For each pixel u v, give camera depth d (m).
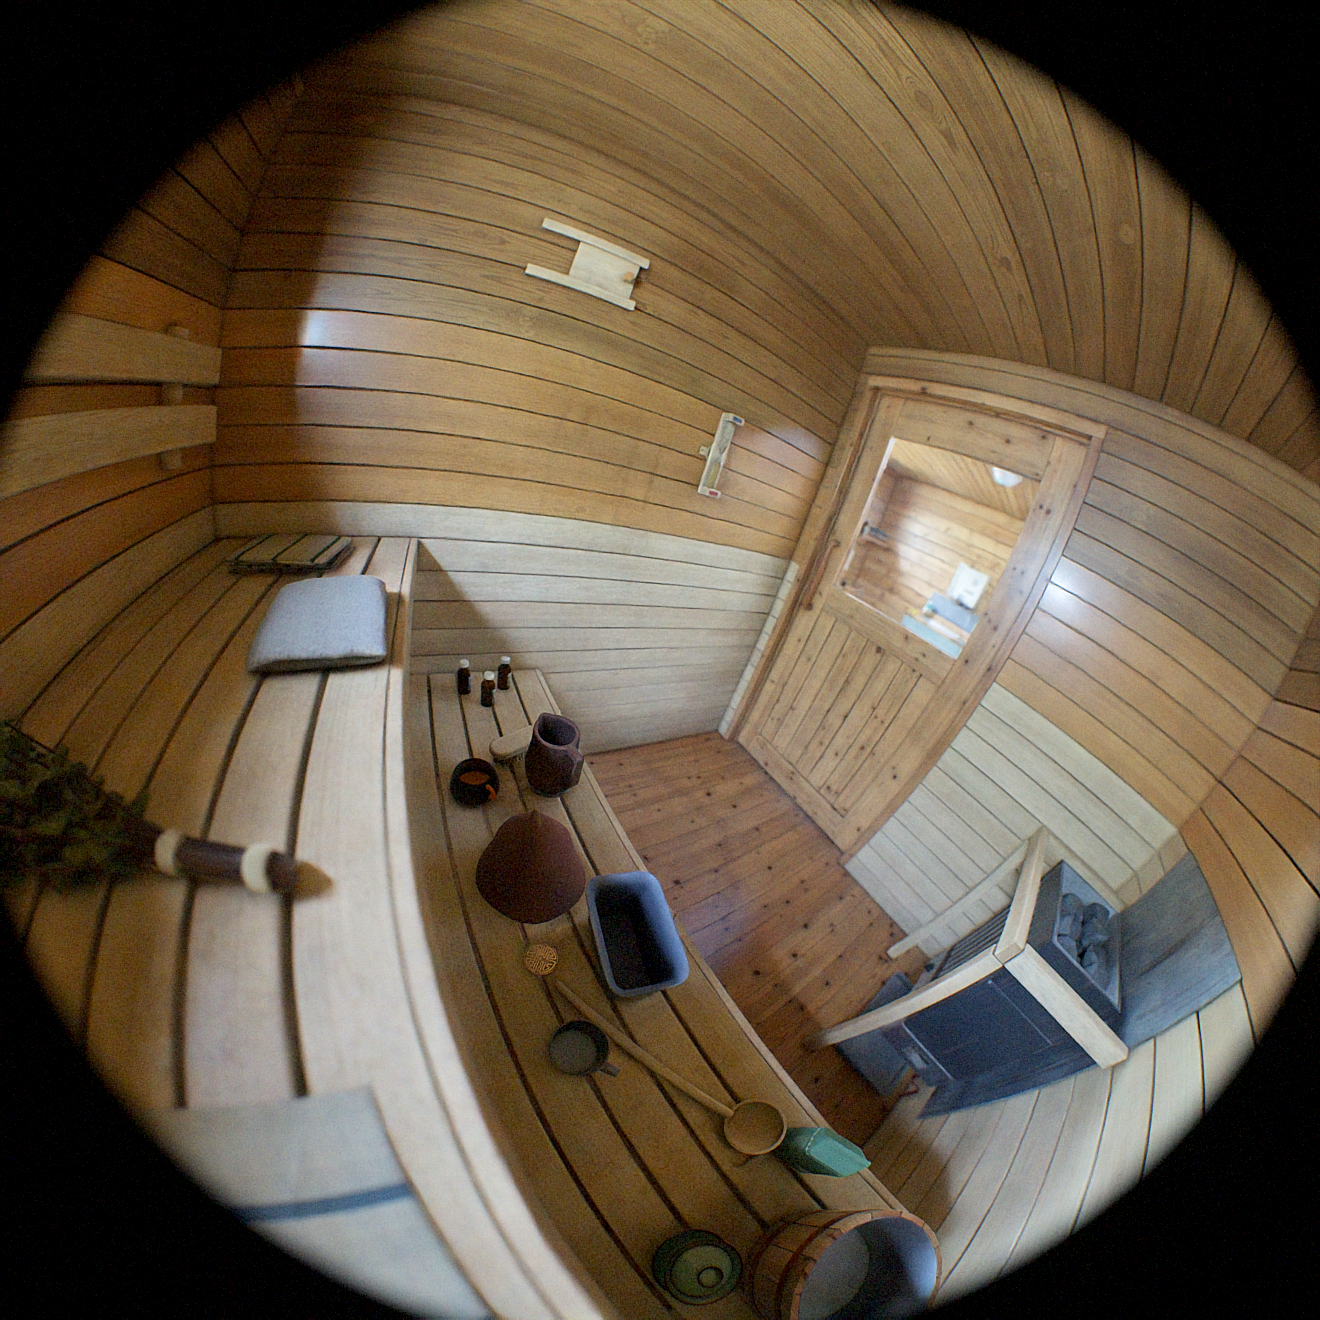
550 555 1.119
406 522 0.840
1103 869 0.630
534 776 0.813
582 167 0.468
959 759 1.100
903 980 0.981
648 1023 0.475
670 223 0.656
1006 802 0.946
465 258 0.528
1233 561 0.322
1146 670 0.584
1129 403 0.485
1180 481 0.420
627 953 0.581
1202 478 0.357
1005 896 0.894
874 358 1.190
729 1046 0.458
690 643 1.658
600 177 0.503
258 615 0.401
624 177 0.522
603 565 1.234
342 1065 0.100
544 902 0.589
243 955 0.117
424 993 0.162
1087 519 0.697
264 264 0.282
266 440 0.524
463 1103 0.112
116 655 0.204
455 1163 0.079
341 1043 0.110
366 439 0.671
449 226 0.456
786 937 1.132
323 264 0.367
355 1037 0.118
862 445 1.361
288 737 0.276
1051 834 0.723
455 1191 0.064
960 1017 0.517
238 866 0.142
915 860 1.208
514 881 0.562
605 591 1.295
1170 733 0.512
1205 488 0.356
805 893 1.323
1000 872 0.820
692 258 0.750
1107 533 0.651
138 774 0.148
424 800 0.727
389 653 0.448
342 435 0.632
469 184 0.401
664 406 1.016
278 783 0.234
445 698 1.033
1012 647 0.943
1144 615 0.583
